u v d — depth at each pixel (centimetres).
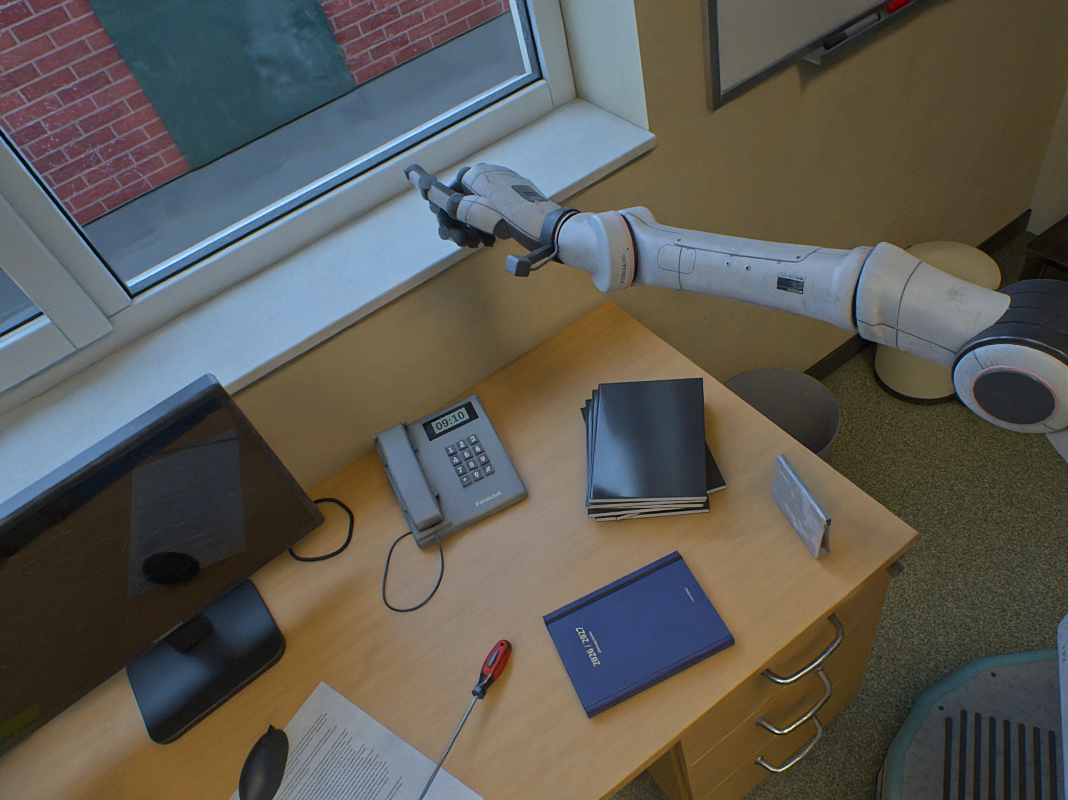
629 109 131.0
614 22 120.6
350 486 128.8
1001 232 227.2
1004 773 121.4
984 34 168.0
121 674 114.0
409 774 94.9
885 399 206.2
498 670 99.4
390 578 114.9
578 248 83.9
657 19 117.8
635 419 117.7
